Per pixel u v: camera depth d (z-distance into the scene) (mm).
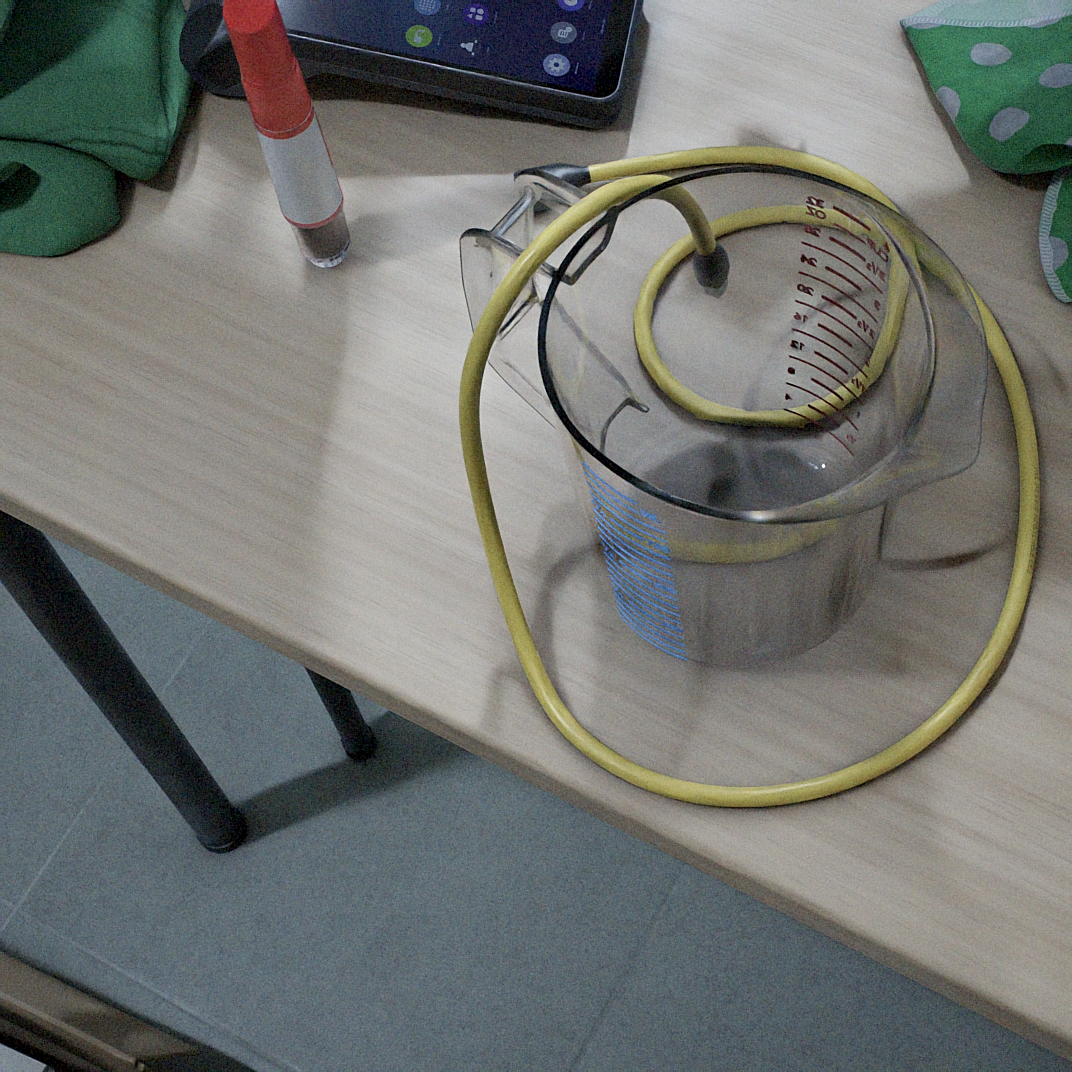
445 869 1422
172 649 1515
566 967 1384
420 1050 1369
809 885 640
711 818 652
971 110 744
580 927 1395
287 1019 1386
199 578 707
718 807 654
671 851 665
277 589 702
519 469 714
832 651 673
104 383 746
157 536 716
